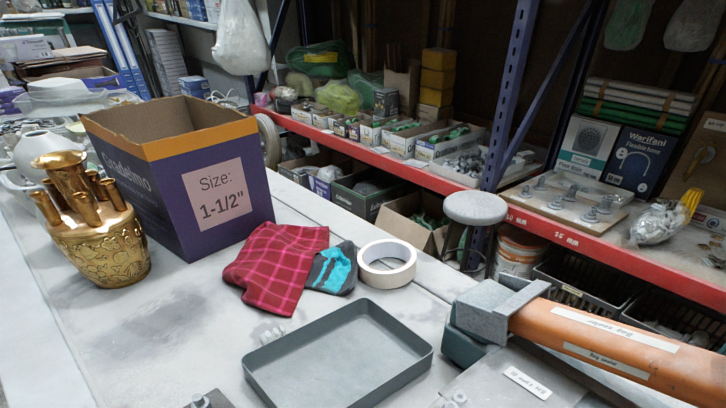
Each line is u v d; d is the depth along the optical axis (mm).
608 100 1672
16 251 677
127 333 539
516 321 405
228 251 693
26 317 553
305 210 796
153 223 670
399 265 654
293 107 2553
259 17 2838
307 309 580
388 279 600
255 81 3270
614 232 1533
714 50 1463
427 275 634
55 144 583
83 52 1479
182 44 3883
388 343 527
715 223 1524
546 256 2106
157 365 498
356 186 2469
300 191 861
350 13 2806
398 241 646
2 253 672
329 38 2975
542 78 2090
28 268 642
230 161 629
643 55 1745
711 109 1667
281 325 516
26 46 1363
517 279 452
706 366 303
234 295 603
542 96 1630
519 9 1310
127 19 3419
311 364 498
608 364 348
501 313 390
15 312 561
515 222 1703
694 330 1621
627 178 1734
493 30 2155
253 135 638
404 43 2600
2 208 802
